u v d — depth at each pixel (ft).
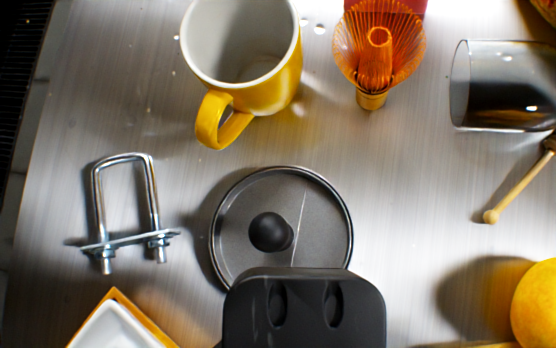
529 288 1.051
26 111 4.546
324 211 1.292
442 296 1.231
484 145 1.286
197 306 1.319
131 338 1.255
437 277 1.242
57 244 1.414
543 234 1.221
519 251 1.223
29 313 1.388
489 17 1.350
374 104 1.299
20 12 4.821
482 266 1.230
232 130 1.233
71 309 1.370
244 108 1.193
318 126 1.364
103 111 1.473
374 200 1.302
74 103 1.494
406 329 1.229
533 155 1.262
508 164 1.268
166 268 1.352
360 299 0.424
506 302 1.205
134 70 1.483
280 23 1.224
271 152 1.370
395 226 1.281
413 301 1.239
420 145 1.311
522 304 1.045
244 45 1.347
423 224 1.272
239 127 1.250
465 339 1.203
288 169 1.283
